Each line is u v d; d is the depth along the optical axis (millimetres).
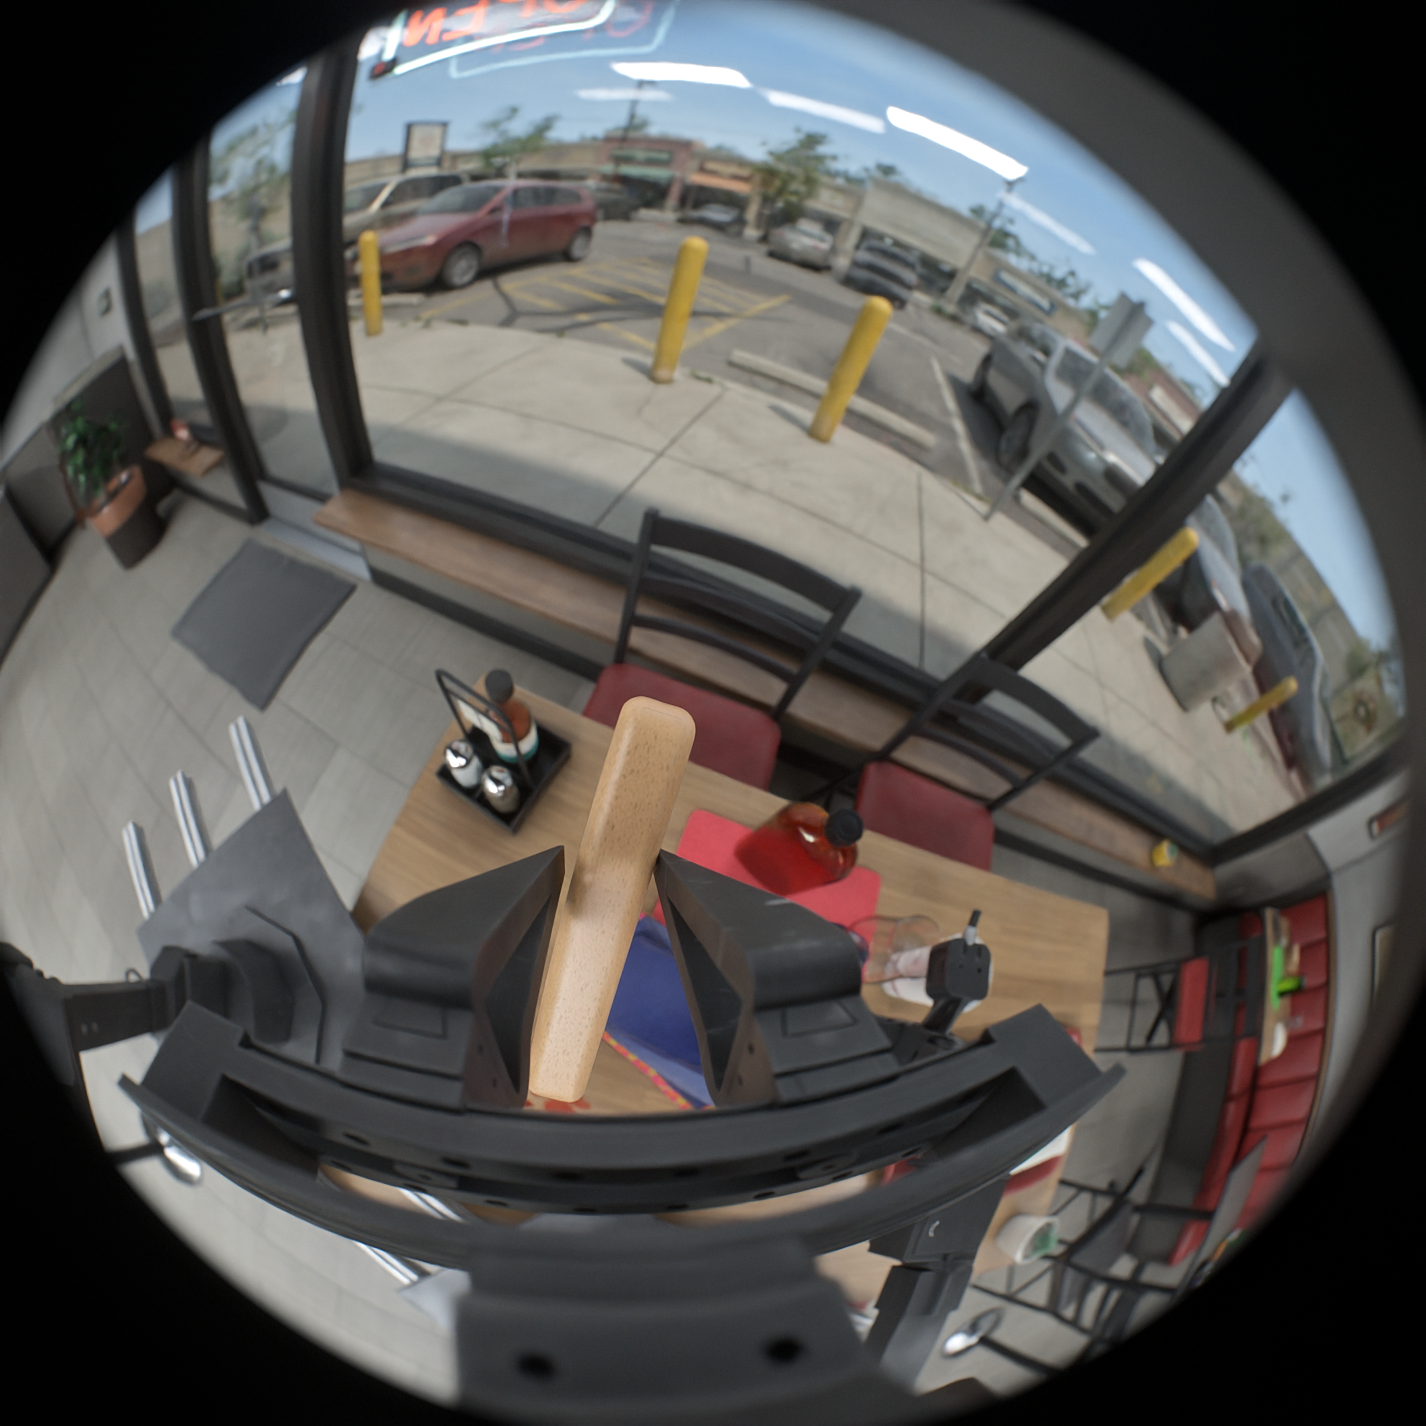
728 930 75
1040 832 1397
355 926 361
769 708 1047
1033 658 863
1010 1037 54
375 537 989
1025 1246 229
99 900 451
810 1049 55
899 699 1123
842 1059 53
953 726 1135
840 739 1059
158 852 690
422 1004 50
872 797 980
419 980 51
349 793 1070
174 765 843
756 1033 59
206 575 1183
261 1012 226
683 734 127
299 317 554
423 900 70
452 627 1424
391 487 1036
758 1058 57
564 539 1078
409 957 52
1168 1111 950
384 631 1344
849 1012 62
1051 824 1085
